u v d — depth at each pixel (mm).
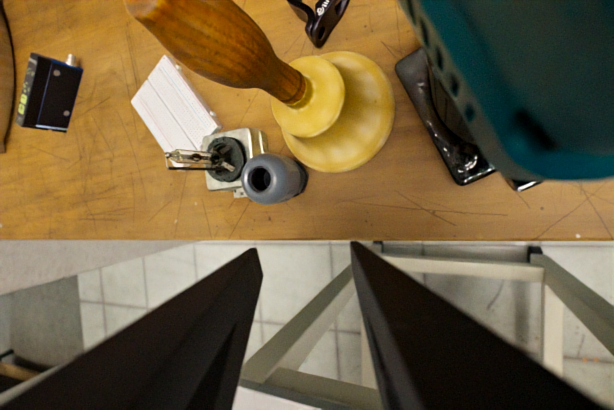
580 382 918
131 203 310
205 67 100
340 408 308
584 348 910
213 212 272
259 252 1310
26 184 375
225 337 62
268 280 1301
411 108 207
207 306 56
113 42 307
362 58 210
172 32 86
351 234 227
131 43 298
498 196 190
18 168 380
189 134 267
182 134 271
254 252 79
